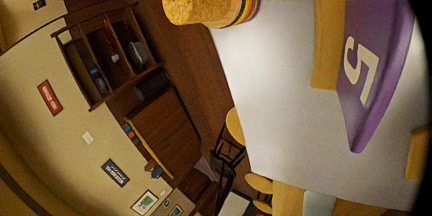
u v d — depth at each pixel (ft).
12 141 1.897
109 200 4.860
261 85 0.354
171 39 4.489
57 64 3.258
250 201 7.700
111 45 4.640
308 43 0.205
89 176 4.303
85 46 4.013
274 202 1.388
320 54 0.184
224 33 0.338
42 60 2.761
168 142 5.925
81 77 4.065
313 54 0.200
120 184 5.294
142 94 5.244
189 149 6.847
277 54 0.272
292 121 0.337
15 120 2.042
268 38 0.265
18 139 2.112
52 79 3.174
